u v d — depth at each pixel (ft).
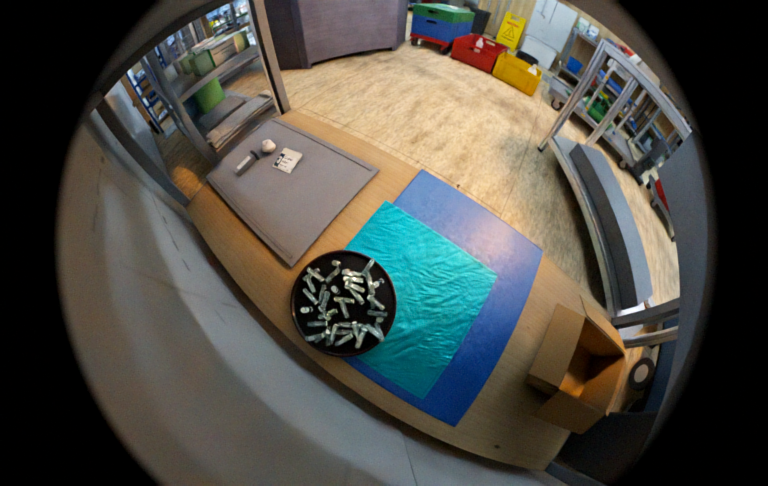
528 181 3.165
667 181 0.449
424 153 3.224
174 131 3.660
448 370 1.593
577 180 2.679
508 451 1.232
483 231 2.089
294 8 2.721
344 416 1.212
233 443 0.394
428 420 1.418
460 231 2.077
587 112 3.787
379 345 1.661
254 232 1.987
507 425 1.359
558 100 4.119
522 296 1.846
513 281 1.902
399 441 1.243
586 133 4.251
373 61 4.576
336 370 1.566
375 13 3.604
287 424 0.737
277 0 2.437
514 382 1.531
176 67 1.752
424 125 3.500
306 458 0.572
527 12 4.974
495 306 1.808
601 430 1.062
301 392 1.163
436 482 0.780
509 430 1.334
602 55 1.223
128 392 0.179
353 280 1.770
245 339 1.249
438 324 1.740
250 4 1.081
